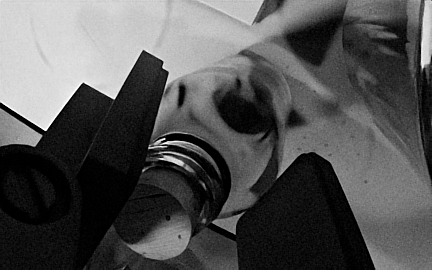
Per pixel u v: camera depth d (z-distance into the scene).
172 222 0.056
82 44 0.162
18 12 0.166
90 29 0.159
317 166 0.080
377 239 0.157
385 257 0.159
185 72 0.155
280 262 0.070
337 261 0.056
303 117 0.148
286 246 0.071
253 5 0.128
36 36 0.167
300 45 0.139
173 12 0.147
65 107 0.053
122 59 0.160
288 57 0.142
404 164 0.143
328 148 0.150
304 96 0.145
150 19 0.151
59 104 0.176
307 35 0.137
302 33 0.138
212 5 0.132
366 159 0.147
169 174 0.060
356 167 0.149
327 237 0.062
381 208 0.152
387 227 0.154
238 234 0.091
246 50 0.145
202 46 0.149
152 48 0.155
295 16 0.136
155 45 0.154
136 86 0.055
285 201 0.080
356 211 0.155
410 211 0.149
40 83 0.176
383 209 0.152
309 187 0.075
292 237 0.071
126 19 0.153
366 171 0.148
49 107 0.179
